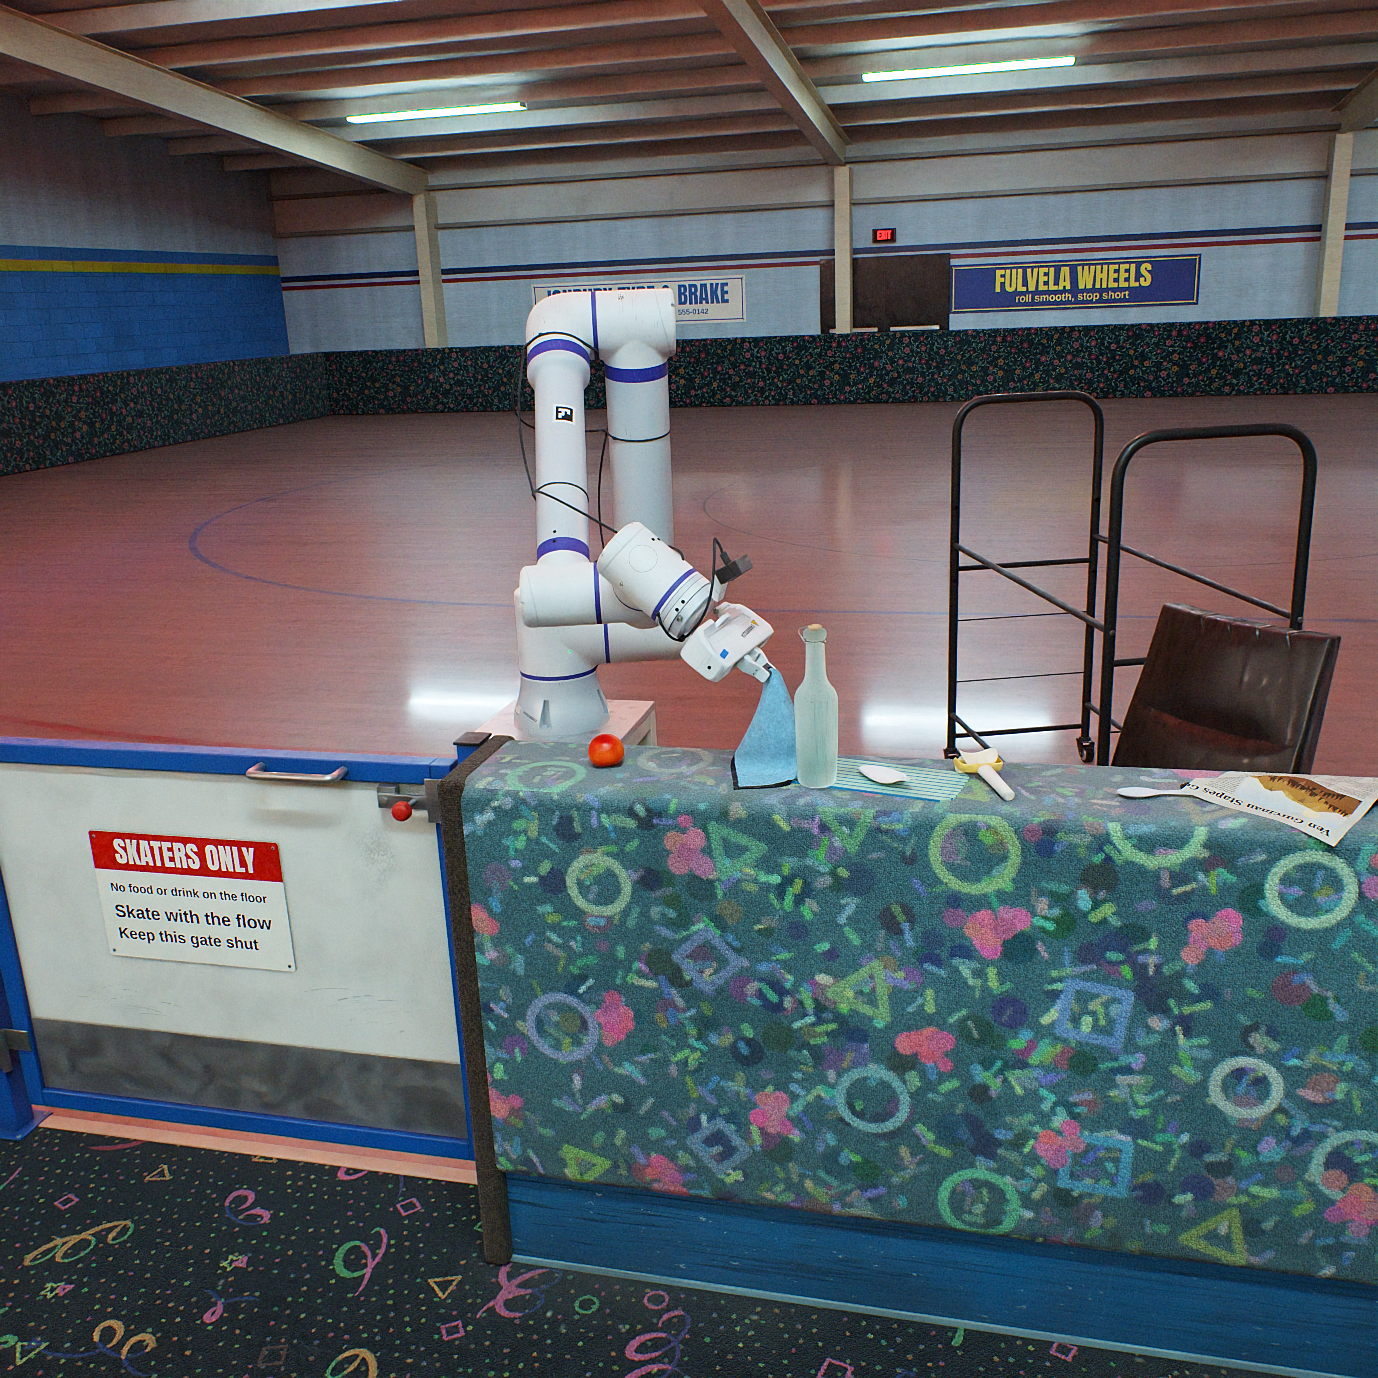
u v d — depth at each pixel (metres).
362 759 2.251
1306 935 1.750
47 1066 2.643
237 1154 2.595
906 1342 2.062
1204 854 1.752
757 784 1.941
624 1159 2.127
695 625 1.940
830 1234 2.100
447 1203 2.427
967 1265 2.054
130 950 2.502
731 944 1.966
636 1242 2.199
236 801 2.347
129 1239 2.367
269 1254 2.314
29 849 2.496
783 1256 2.135
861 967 1.924
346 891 2.345
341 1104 2.485
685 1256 2.183
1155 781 1.894
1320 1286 1.918
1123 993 1.837
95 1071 2.614
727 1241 2.153
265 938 2.415
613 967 2.028
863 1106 1.990
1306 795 1.782
